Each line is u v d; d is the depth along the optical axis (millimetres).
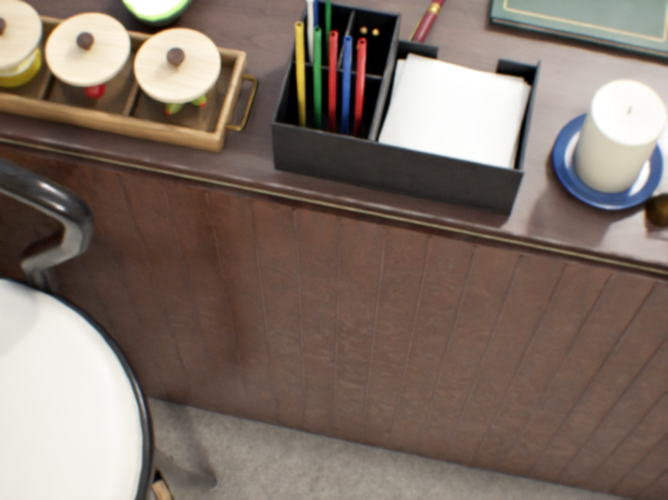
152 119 1209
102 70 1159
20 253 1495
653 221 1160
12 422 1140
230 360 1696
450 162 1097
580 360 1396
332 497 1915
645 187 1170
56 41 1174
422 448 1892
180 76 1155
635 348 1326
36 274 1197
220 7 1272
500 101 1182
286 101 1156
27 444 1131
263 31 1259
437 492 1917
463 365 1499
